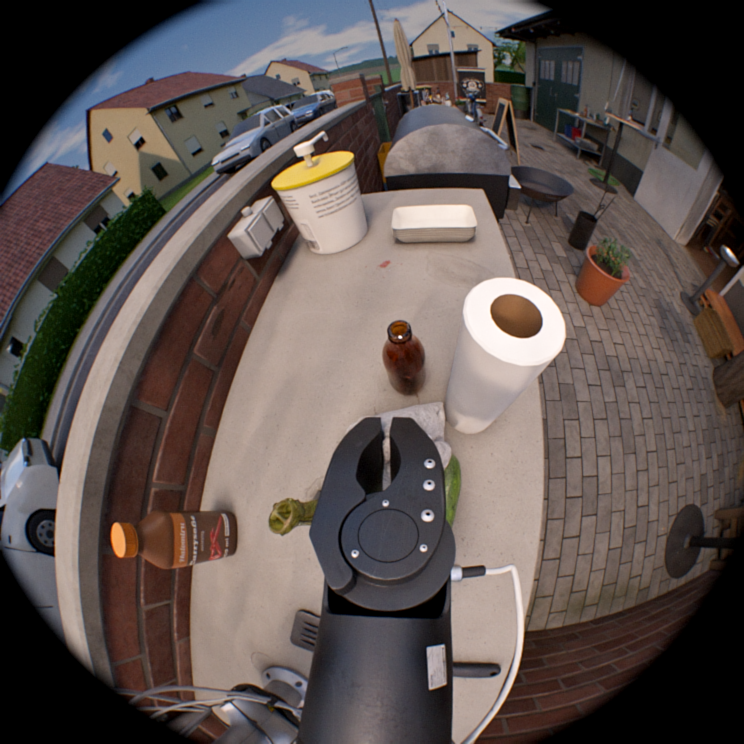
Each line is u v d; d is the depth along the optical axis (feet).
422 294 1.544
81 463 0.570
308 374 1.466
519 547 0.827
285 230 2.055
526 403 1.108
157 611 0.690
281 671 0.661
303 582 0.949
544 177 5.034
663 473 2.264
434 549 0.279
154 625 0.620
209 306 1.352
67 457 0.621
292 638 0.773
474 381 0.638
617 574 1.886
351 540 0.303
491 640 0.633
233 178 1.609
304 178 1.345
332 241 1.821
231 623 0.855
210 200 1.428
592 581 2.027
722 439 1.699
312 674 0.168
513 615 0.672
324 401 1.365
